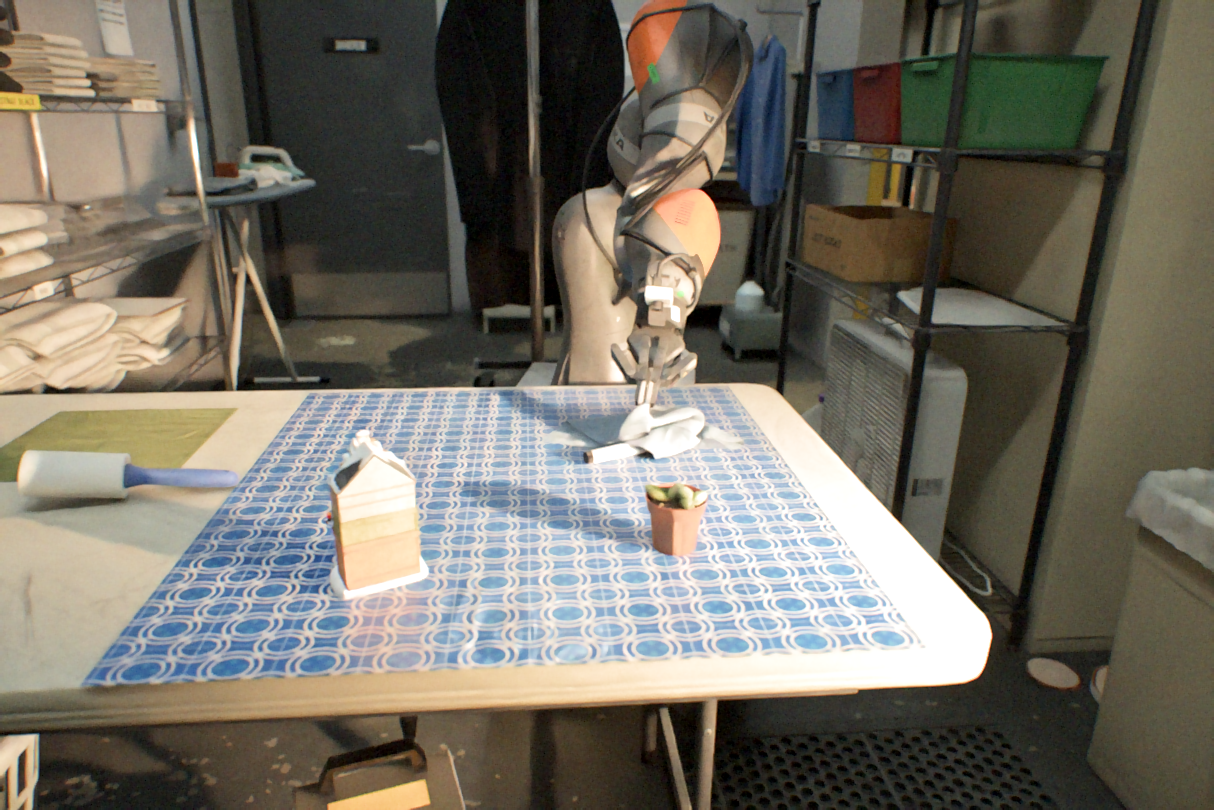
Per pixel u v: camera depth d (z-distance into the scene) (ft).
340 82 14.948
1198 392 5.663
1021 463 6.347
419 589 2.589
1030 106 5.165
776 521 3.057
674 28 4.392
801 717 5.605
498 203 8.080
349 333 15.351
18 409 4.127
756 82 13.039
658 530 2.786
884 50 11.818
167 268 10.725
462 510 3.112
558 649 2.305
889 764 5.147
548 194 8.047
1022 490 6.341
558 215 5.490
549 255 9.652
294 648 2.296
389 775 3.474
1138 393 5.625
